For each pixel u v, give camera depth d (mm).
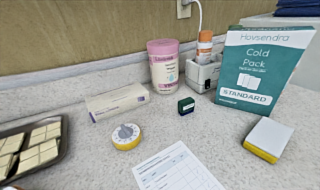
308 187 278
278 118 423
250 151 340
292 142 356
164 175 305
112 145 377
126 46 572
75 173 322
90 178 310
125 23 531
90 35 499
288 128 349
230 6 713
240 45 363
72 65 513
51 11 431
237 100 446
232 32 356
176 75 536
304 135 372
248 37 346
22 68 464
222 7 694
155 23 581
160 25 595
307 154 330
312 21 514
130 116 468
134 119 455
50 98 502
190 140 375
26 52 450
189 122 430
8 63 446
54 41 465
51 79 505
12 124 472
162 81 525
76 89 525
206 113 458
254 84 396
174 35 647
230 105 468
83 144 386
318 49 520
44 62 480
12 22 411
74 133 421
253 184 283
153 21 574
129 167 324
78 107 526
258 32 332
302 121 410
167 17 592
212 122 424
